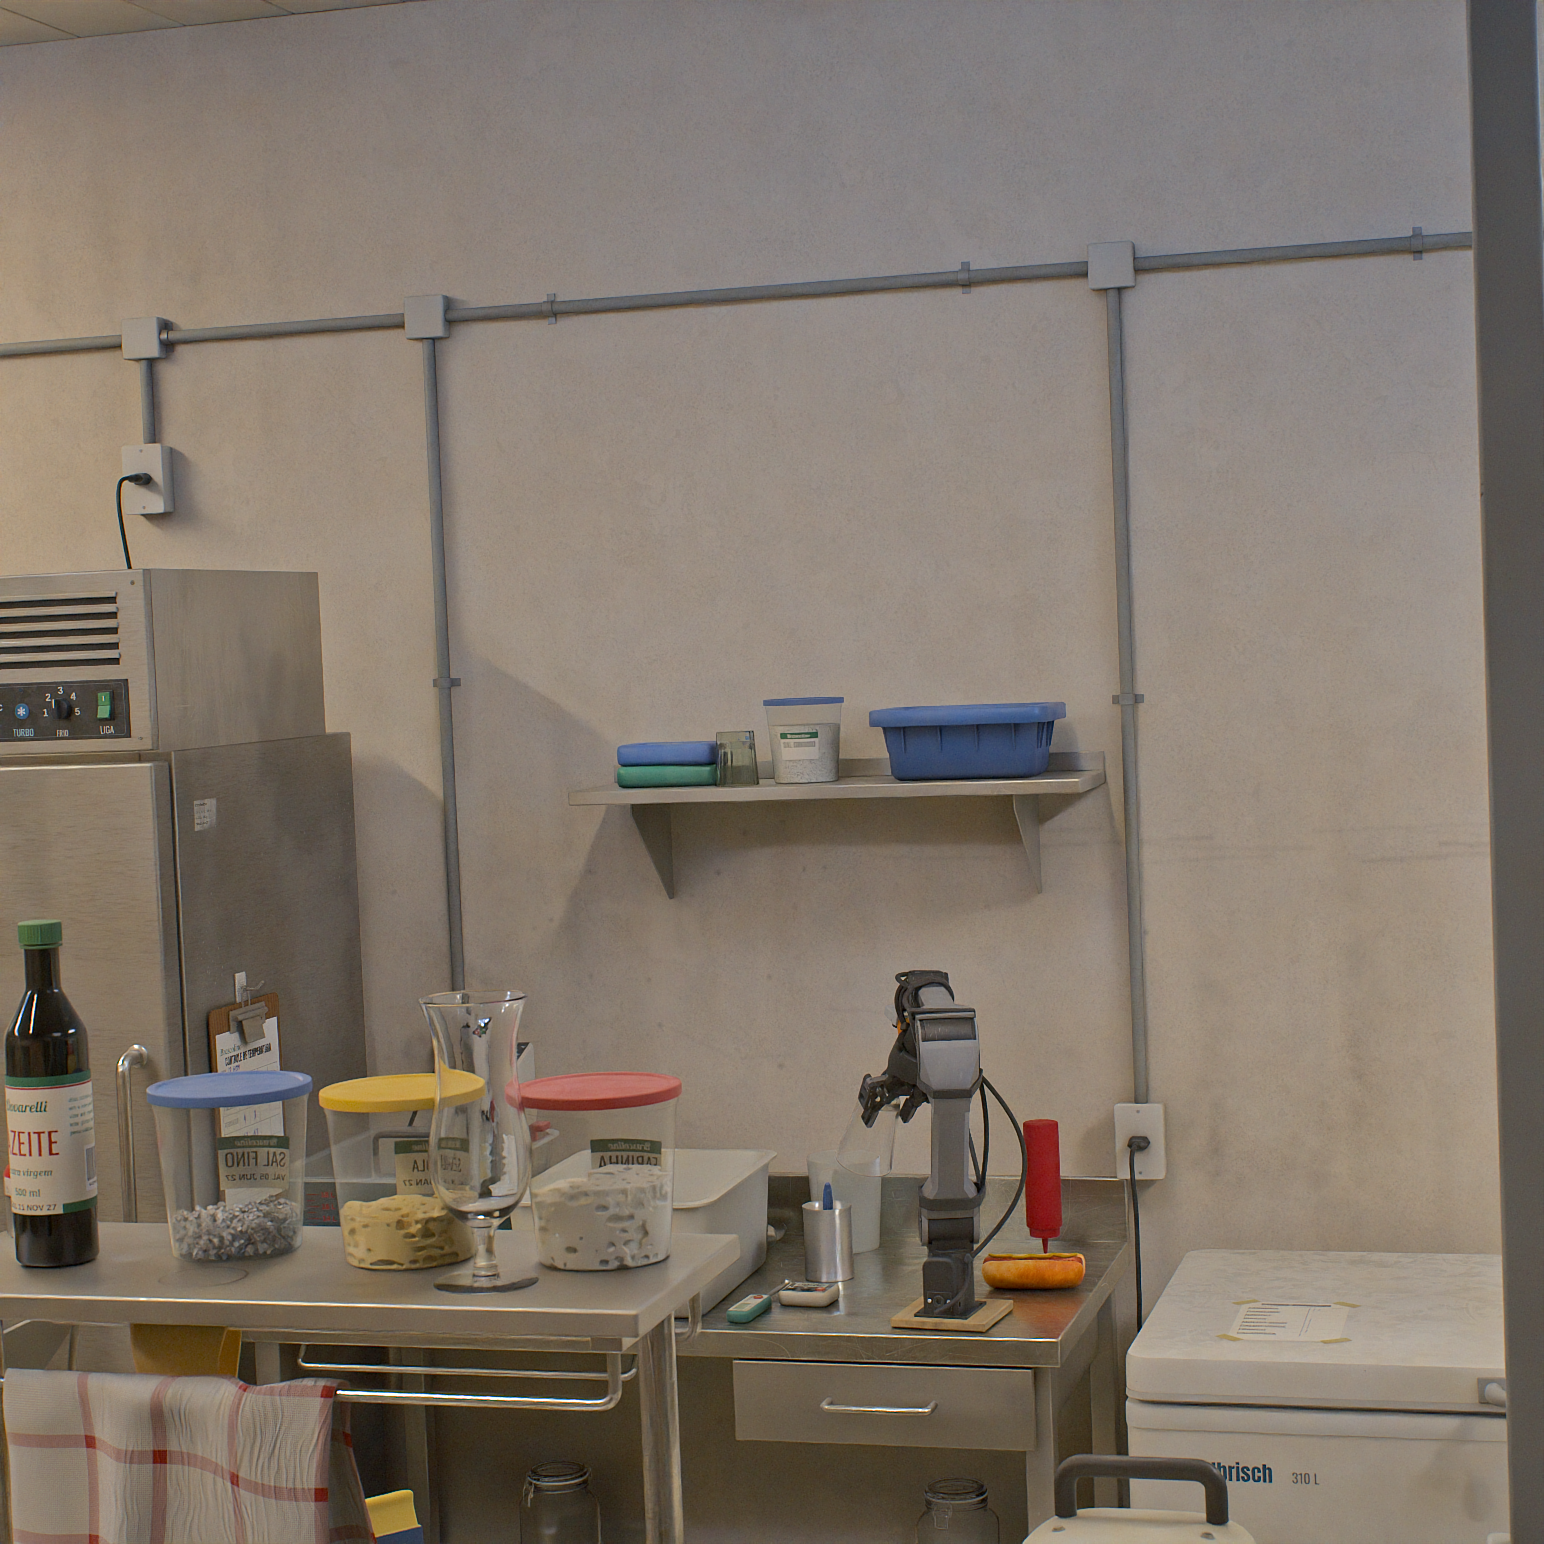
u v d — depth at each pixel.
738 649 4.599
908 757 4.337
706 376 4.587
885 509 4.520
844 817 4.568
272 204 4.776
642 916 4.671
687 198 4.579
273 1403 2.059
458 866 4.740
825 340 4.530
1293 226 4.321
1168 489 4.396
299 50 4.747
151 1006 4.109
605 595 4.656
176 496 4.856
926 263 4.478
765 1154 4.407
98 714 4.094
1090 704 4.448
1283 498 4.349
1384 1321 3.853
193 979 4.184
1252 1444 3.696
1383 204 4.283
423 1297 2.032
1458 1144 4.334
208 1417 2.074
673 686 4.633
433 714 4.751
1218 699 4.394
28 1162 2.175
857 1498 4.629
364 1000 4.815
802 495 4.555
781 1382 3.977
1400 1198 4.362
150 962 4.105
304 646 4.579
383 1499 2.497
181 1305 2.060
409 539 4.744
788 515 4.564
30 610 4.127
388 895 4.792
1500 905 1.890
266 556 4.817
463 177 4.681
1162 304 4.382
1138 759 4.433
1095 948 4.469
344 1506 2.098
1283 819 4.377
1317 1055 4.384
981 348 4.462
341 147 4.736
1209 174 4.351
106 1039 4.132
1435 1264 4.175
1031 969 4.499
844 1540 4.639
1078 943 4.476
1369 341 4.300
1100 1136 4.484
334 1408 2.086
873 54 4.482
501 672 4.713
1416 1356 3.667
